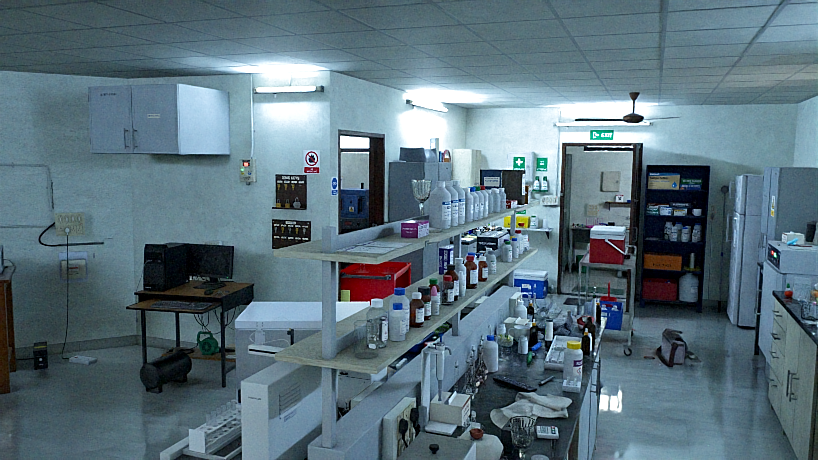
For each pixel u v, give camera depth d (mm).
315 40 3891
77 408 4643
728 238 7997
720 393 5108
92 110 5288
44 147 5697
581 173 10729
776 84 5786
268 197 5546
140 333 6192
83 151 5845
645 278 8332
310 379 2072
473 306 4044
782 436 4321
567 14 3117
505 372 2955
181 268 5391
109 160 5953
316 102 5299
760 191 6912
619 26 3379
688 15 3105
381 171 6358
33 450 3977
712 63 4606
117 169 5992
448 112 8252
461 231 2420
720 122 7907
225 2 2961
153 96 5057
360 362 1757
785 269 4756
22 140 5613
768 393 4797
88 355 5869
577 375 2816
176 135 5015
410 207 6415
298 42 3972
